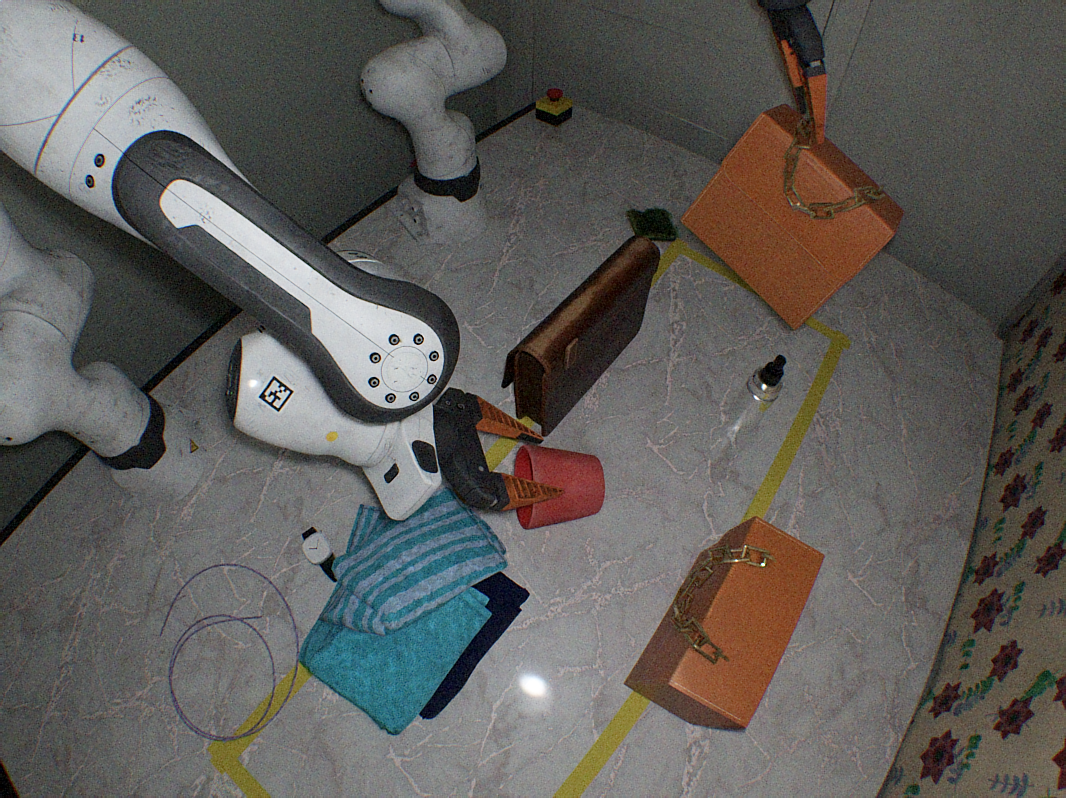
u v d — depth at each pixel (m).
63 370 0.454
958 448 0.755
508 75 1.560
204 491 0.711
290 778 0.508
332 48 1.089
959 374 0.840
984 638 0.505
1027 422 0.665
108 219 0.254
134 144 0.228
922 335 0.890
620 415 0.790
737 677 0.429
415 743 0.544
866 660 0.583
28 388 0.400
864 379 0.830
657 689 0.488
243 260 0.268
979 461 0.740
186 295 1.169
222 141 1.017
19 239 0.365
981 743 0.386
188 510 0.693
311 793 0.501
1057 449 0.549
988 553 0.608
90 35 0.209
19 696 0.508
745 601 0.469
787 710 0.557
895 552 0.664
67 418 0.474
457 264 0.959
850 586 0.641
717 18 1.022
